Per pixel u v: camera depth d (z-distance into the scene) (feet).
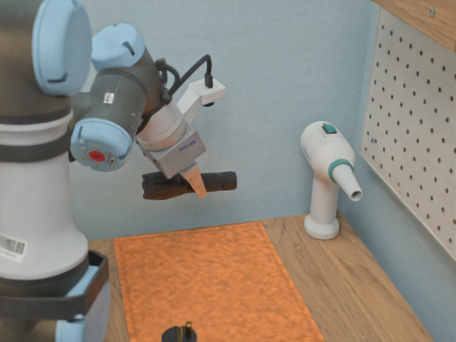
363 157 3.128
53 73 1.571
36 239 1.776
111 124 2.221
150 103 2.536
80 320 1.850
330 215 3.166
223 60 3.005
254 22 2.956
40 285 1.787
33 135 1.665
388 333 2.651
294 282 2.916
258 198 3.418
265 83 3.114
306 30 3.039
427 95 2.526
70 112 1.744
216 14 2.894
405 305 2.802
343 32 3.092
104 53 2.370
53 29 1.544
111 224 3.266
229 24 2.931
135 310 2.710
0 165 1.700
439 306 2.745
